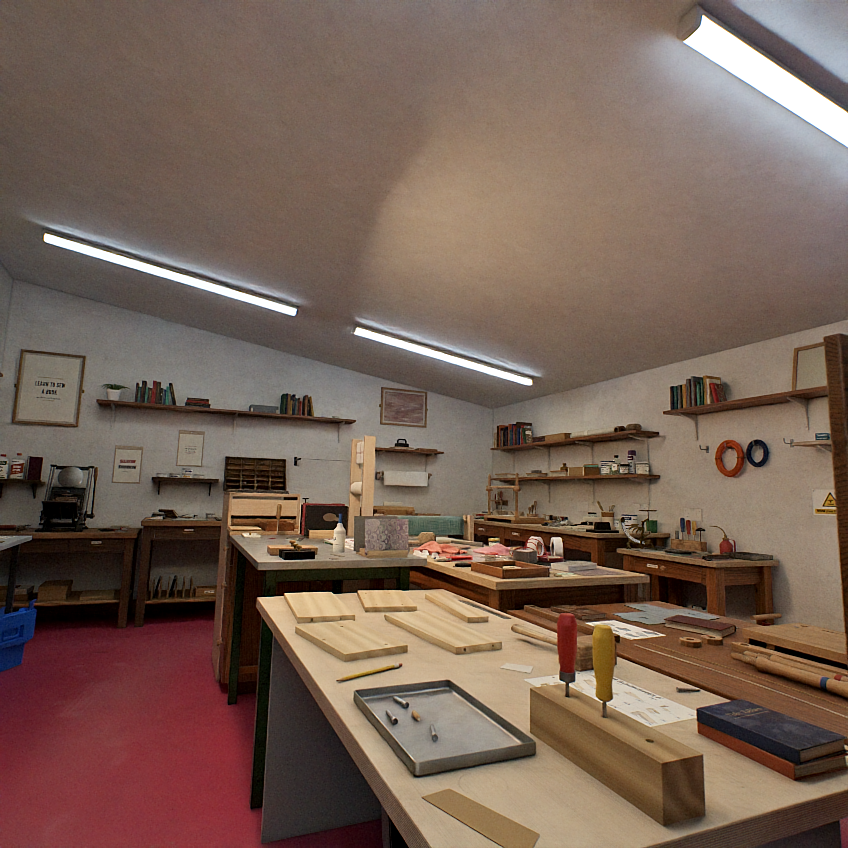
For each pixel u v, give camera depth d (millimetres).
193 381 5475
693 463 4064
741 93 1833
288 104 2239
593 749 775
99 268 4386
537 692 900
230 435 5553
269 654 2087
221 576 3565
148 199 3183
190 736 2576
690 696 1102
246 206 3076
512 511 6049
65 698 2991
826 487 3215
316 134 2389
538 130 2148
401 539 2320
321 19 1827
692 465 4071
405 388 6356
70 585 4626
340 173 2633
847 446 622
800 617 3292
